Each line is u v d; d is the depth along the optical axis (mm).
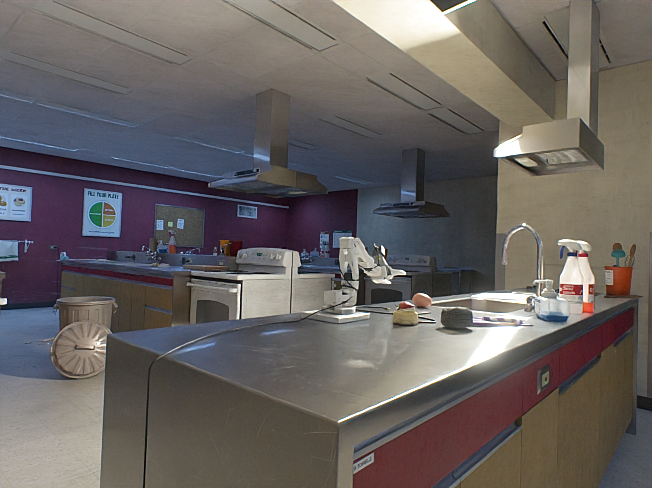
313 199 11336
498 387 986
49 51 3553
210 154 7168
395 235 9566
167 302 4051
